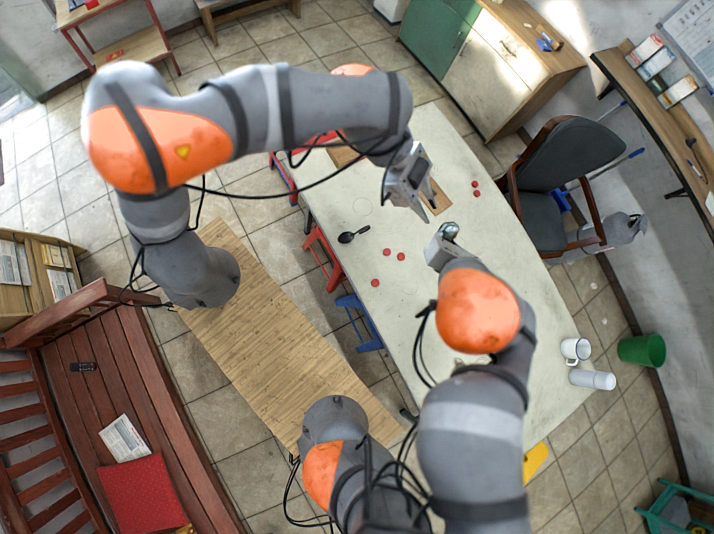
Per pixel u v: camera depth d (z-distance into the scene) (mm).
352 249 1054
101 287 1162
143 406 1282
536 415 906
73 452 1265
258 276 1086
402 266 1039
